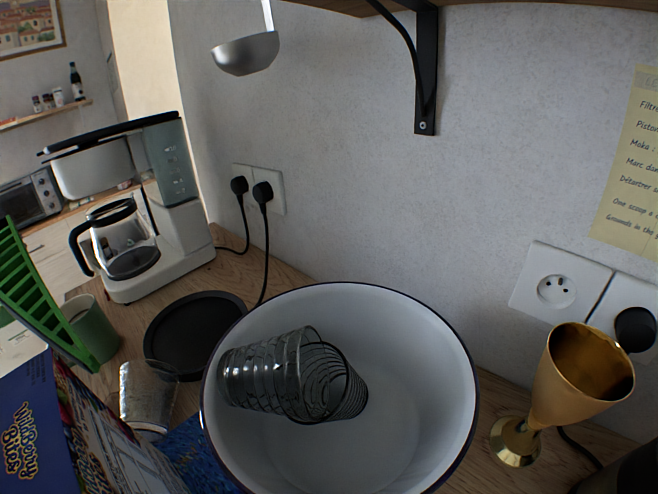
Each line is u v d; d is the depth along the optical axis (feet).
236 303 1.476
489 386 1.015
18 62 2.762
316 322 1.080
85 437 0.351
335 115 1.084
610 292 0.603
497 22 0.549
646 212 0.486
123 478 0.373
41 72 3.155
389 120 0.934
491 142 0.731
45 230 3.440
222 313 1.415
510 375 1.018
